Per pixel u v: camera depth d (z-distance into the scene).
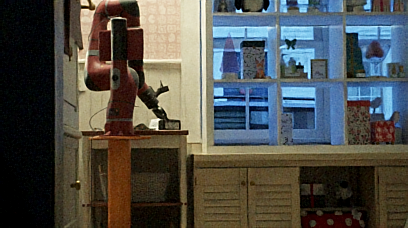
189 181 4.919
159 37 4.959
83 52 4.925
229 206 4.499
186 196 4.486
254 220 4.492
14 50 1.274
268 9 4.930
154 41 4.956
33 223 1.261
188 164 4.924
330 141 4.968
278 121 4.584
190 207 4.911
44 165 1.267
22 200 1.262
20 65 1.273
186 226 4.479
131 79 4.262
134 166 4.903
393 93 4.966
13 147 1.266
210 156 4.488
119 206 4.172
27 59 1.275
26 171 1.265
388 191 4.559
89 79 4.346
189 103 4.930
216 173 4.493
